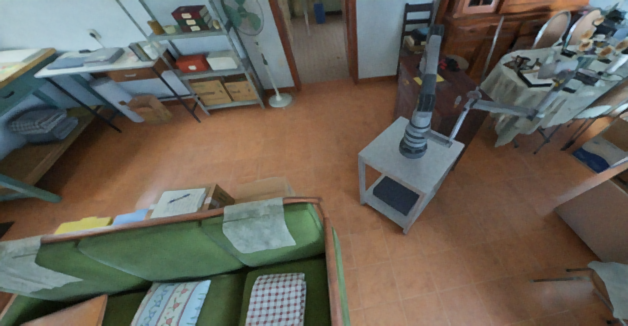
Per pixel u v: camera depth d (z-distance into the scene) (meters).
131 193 2.065
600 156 2.023
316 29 4.464
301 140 2.467
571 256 1.645
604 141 1.960
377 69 3.036
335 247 1.176
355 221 1.850
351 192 2.029
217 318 1.062
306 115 2.743
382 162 1.277
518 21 2.435
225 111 2.823
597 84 1.665
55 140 2.234
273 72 2.804
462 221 1.833
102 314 1.044
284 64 2.734
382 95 2.983
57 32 2.095
